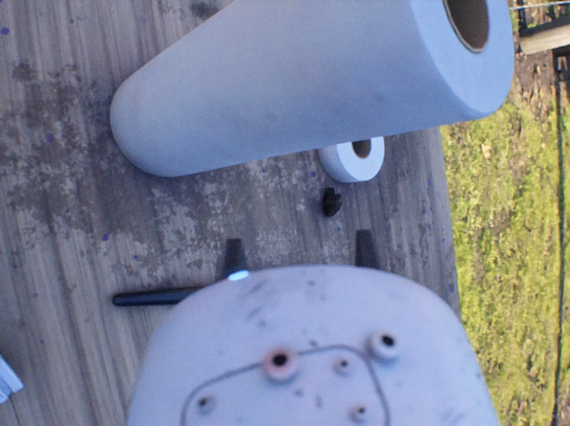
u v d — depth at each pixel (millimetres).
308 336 74
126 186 345
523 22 2466
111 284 336
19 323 290
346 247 516
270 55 182
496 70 175
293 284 84
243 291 85
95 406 324
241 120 222
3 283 284
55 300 307
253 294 84
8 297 286
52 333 305
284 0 171
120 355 339
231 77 206
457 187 1838
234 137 239
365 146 507
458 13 182
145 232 355
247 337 76
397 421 62
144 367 86
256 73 193
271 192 443
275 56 180
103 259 332
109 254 335
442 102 153
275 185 446
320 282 84
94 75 327
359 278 86
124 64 343
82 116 322
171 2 370
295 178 464
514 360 2246
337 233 506
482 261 2006
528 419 2460
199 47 225
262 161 436
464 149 1903
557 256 2749
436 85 146
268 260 439
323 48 162
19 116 292
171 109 256
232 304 83
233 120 226
